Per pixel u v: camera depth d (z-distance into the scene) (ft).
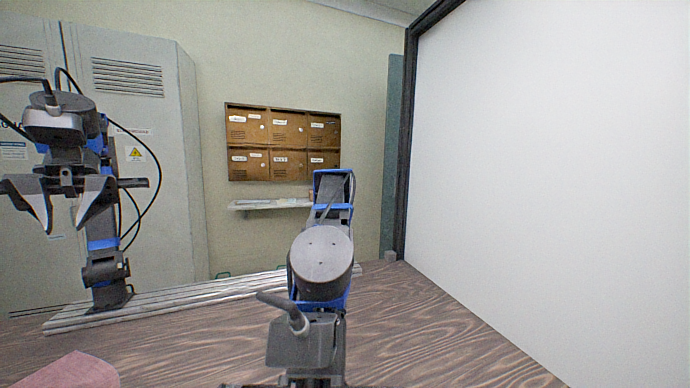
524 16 1.603
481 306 1.995
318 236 0.721
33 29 3.228
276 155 5.238
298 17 5.349
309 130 5.420
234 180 5.002
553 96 1.454
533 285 1.594
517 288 1.699
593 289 1.297
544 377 1.471
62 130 0.939
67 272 3.763
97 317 1.780
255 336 1.738
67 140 0.995
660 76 1.056
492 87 1.845
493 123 1.845
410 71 2.731
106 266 1.767
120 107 3.691
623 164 1.174
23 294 3.609
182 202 4.199
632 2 1.130
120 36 3.563
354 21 5.826
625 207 1.172
